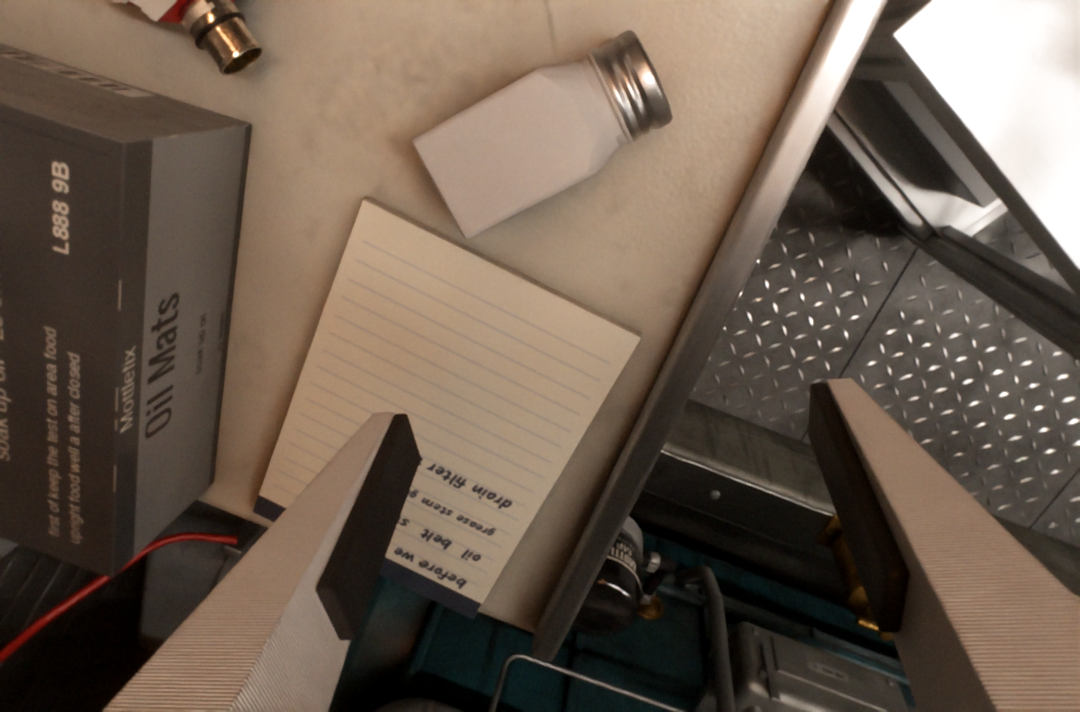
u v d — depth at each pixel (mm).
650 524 1382
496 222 283
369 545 84
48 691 930
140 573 1068
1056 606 54
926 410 1212
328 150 335
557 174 274
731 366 1242
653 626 936
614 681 832
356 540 80
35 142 260
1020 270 755
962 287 1123
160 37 327
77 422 310
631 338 337
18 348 299
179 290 321
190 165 298
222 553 882
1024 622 54
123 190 262
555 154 271
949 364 1174
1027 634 53
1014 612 54
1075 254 436
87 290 282
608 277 335
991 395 1182
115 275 277
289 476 405
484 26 302
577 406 356
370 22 309
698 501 1123
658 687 845
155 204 283
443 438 377
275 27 317
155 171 276
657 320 339
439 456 381
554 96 264
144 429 330
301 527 79
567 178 274
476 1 298
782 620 1033
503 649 821
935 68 411
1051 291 690
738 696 804
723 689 736
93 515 330
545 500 390
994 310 1128
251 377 392
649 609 961
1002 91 409
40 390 306
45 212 271
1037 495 1237
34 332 294
